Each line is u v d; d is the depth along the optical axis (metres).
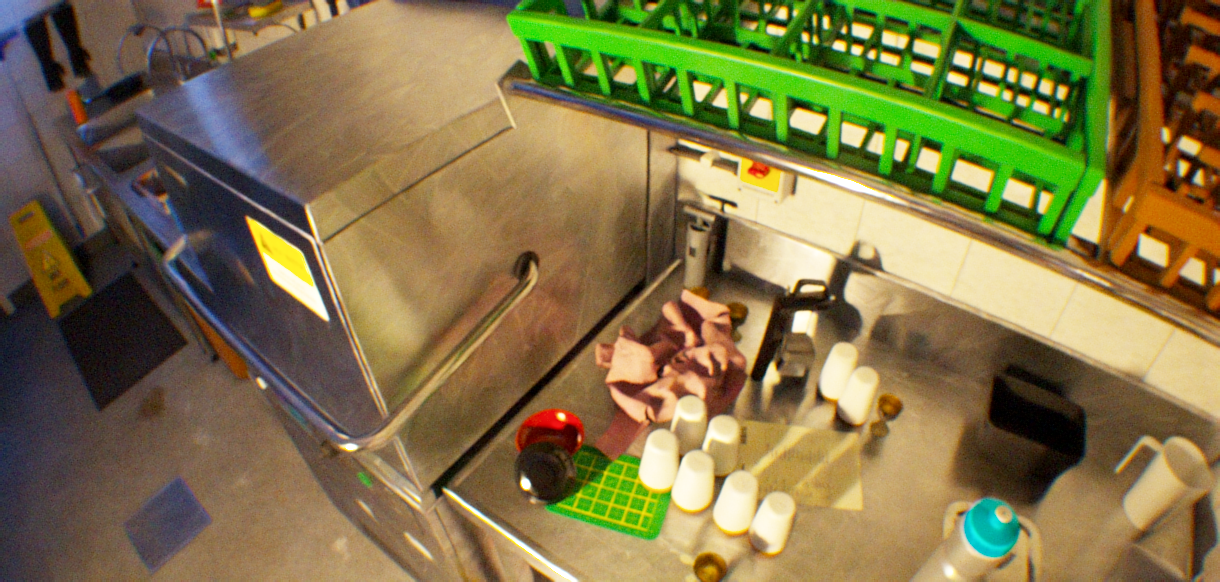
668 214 1.270
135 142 2.319
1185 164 0.612
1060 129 0.414
